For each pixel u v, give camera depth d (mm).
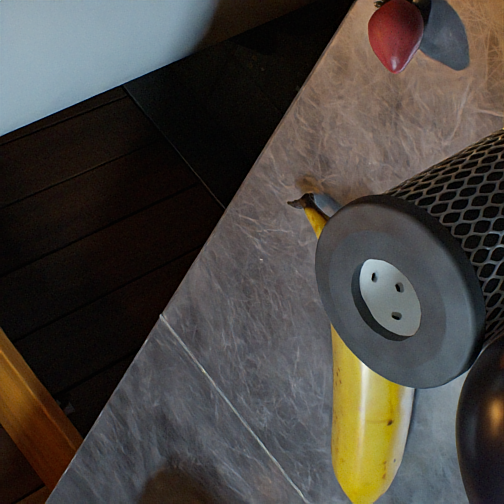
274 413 672
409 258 378
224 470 728
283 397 661
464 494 590
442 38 497
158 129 2077
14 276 1813
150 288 1891
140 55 1562
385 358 403
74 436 1564
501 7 472
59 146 1978
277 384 661
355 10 524
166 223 1975
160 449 770
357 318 405
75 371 1762
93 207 1936
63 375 1751
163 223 1972
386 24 485
